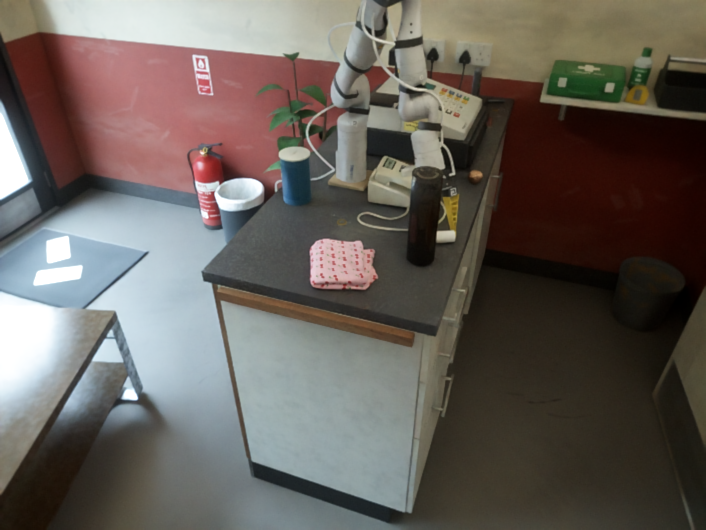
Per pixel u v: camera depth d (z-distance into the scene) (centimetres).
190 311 267.7
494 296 274.9
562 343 248.0
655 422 213.1
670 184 238.7
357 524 181.5
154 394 226.3
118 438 209.3
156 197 353.2
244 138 303.0
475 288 280.1
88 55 307.5
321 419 160.9
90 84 318.9
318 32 254.4
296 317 135.9
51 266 297.4
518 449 203.9
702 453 176.6
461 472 196.5
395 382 140.3
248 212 297.4
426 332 126.6
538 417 215.4
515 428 211.4
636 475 194.9
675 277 250.6
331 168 187.9
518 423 213.2
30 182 326.9
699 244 249.3
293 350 147.2
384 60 251.2
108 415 218.0
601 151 240.9
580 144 242.3
